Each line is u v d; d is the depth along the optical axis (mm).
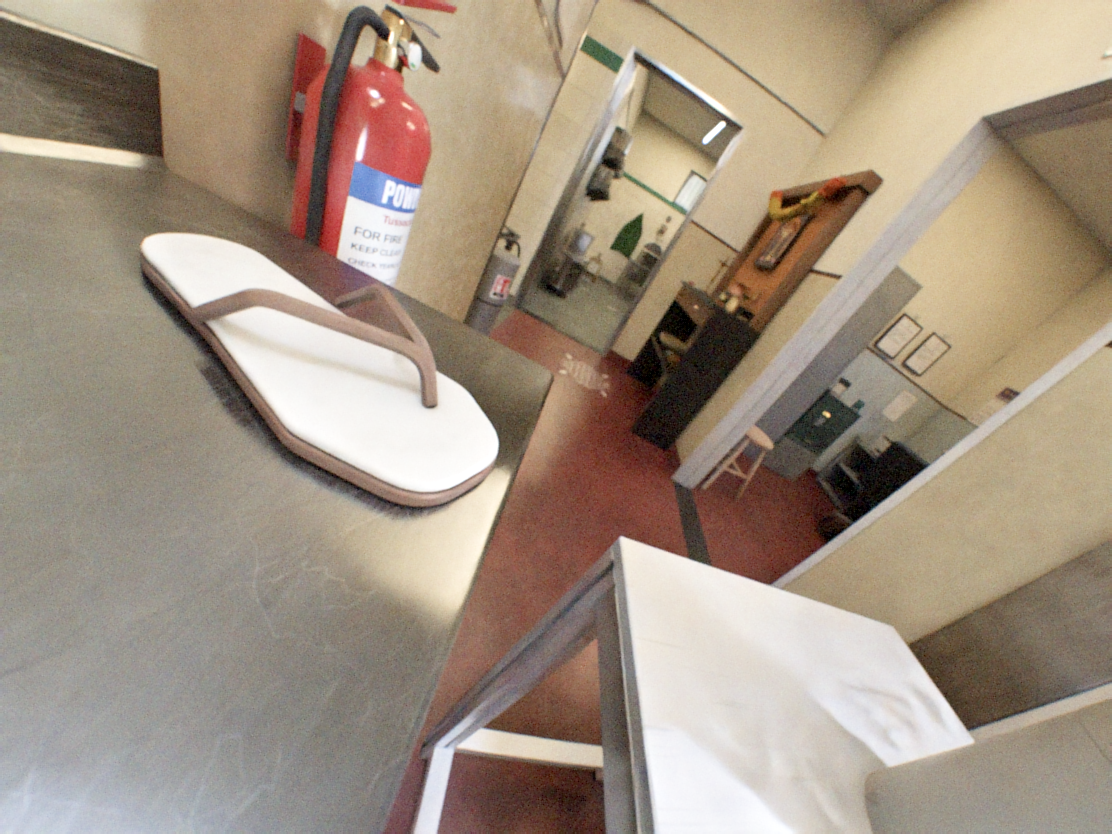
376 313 267
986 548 662
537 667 399
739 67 2128
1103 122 1656
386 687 100
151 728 71
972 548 683
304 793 76
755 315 1933
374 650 106
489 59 711
